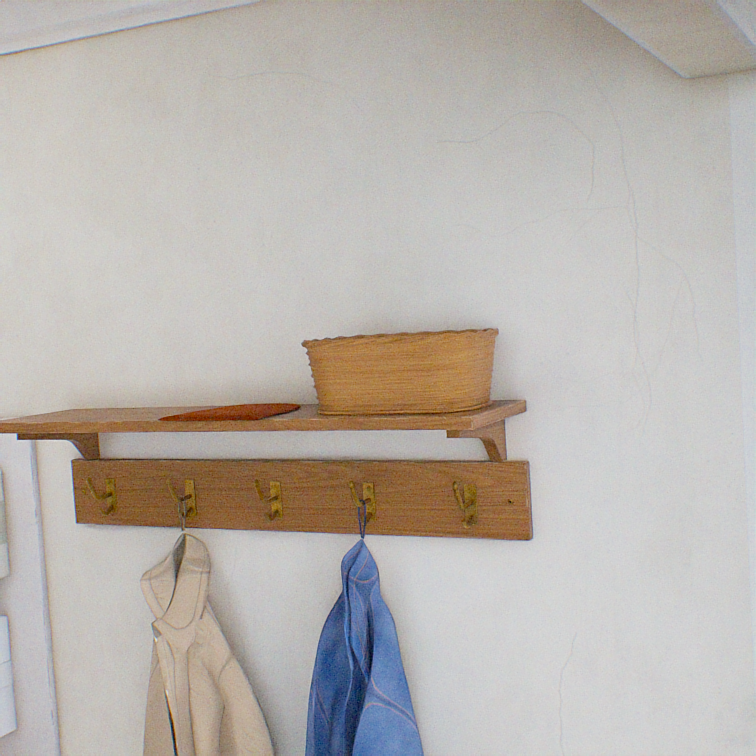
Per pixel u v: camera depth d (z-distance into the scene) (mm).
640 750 1819
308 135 1997
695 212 1713
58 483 2319
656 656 1795
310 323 2026
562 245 1809
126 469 2212
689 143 1709
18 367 2342
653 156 1734
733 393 1710
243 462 2090
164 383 2180
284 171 2024
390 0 1907
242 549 2130
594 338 1798
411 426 1688
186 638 2077
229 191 2079
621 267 1770
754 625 1724
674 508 1764
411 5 1891
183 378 2159
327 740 1987
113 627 2285
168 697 2055
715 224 1702
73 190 2240
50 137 2255
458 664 1950
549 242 1818
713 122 1691
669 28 1362
